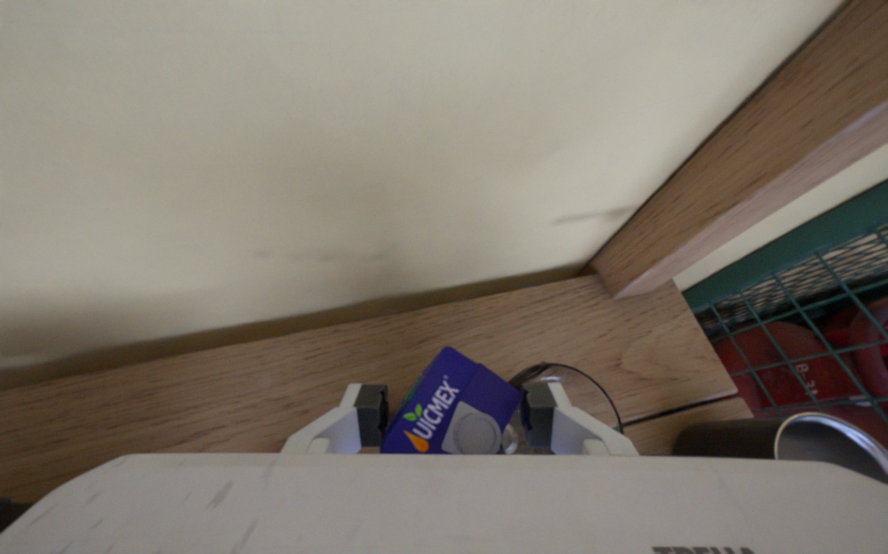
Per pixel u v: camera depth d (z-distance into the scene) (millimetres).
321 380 288
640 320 333
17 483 246
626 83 173
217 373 284
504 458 95
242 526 79
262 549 74
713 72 181
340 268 267
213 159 157
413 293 340
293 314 319
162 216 180
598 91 173
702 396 307
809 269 664
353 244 242
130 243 191
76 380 274
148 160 150
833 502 81
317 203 198
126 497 88
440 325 315
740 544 73
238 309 286
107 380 276
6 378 299
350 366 294
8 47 109
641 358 317
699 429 274
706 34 160
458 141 181
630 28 148
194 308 268
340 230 225
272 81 133
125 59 117
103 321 255
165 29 112
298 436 115
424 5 122
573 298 337
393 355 301
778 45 176
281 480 90
